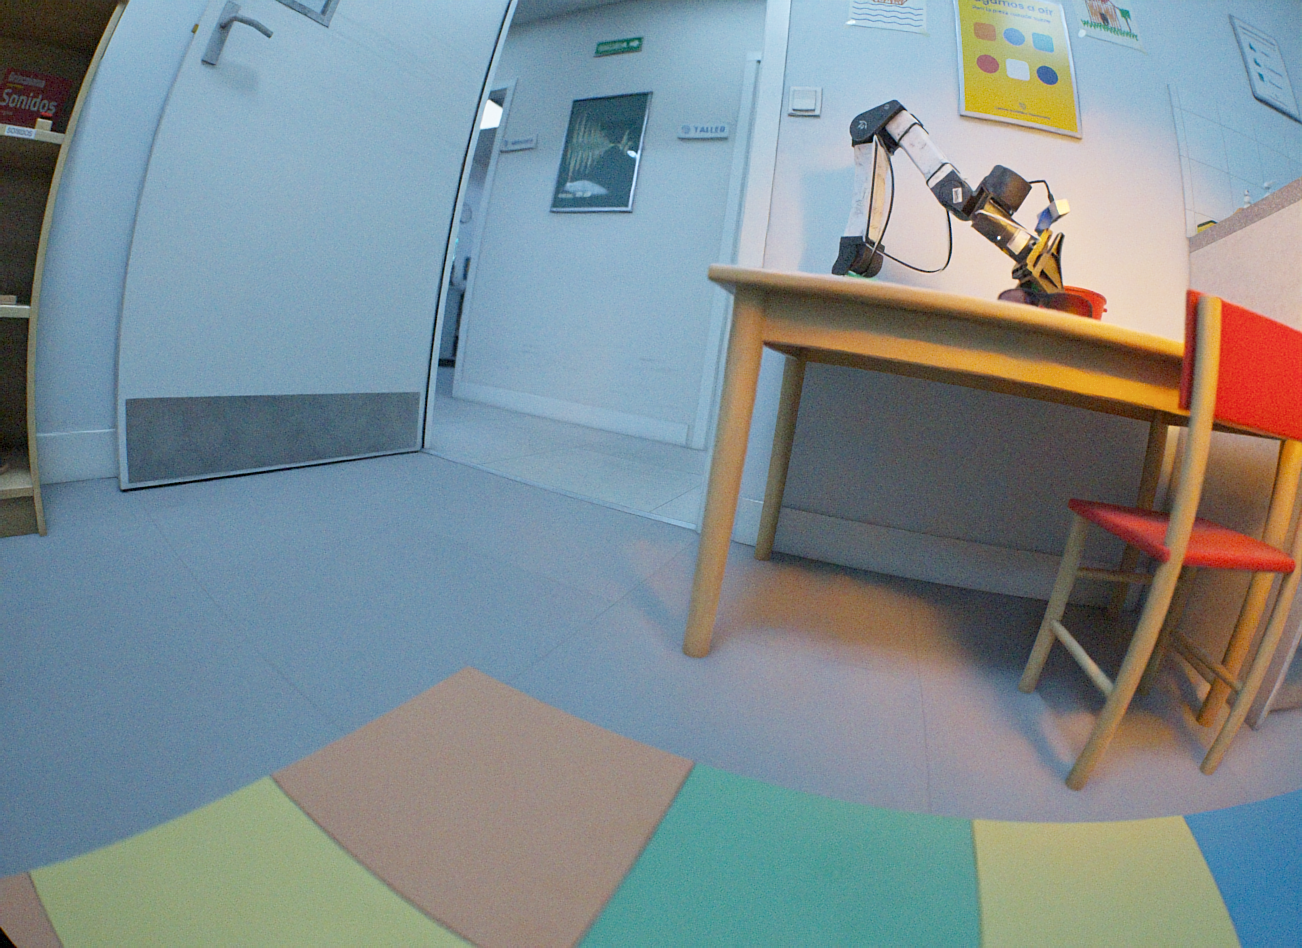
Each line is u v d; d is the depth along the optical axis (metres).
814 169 1.163
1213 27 0.674
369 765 0.356
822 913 0.271
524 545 1.016
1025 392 0.938
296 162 0.976
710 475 0.685
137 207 0.625
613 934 0.244
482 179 6.219
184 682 0.343
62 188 0.472
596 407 2.762
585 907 0.267
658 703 0.574
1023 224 0.994
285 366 1.082
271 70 0.814
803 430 1.194
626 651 0.687
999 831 0.338
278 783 0.286
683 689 0.611
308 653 0.493
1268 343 0.323
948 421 1.077
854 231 0.932
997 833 0.336
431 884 0.251
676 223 2.592
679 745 0.498
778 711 0.580
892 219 1.105
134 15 0.467
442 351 5.457
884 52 1.081
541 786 0.396
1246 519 0.545
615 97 2.689
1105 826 0.299
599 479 1.676
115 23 0.330
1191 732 0.407
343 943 0.166
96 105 0.483
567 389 2.833
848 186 1.137
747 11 2.412
